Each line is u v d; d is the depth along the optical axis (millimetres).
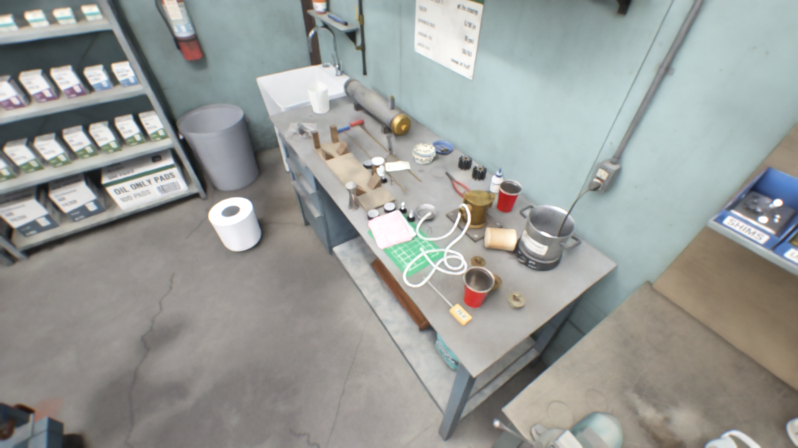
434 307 1102
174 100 2654
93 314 2033
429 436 1607
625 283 1252
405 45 1820
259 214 2683
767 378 933
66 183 2334
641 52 933
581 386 912
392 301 1930
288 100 2724
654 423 850
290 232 2548
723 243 925
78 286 2174
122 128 2282
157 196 2603
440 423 1647
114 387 1739
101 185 2706
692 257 1005
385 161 1691
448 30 1507
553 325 1556
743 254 896
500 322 1067
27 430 1332
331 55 2674
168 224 2588
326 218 2022
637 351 984
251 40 2716
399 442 1587
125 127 2288
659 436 829
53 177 2134
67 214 2366
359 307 2100
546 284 1173
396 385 1771
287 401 1707
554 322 1543
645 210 1089
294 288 2192
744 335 967
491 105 1471
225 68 2727
